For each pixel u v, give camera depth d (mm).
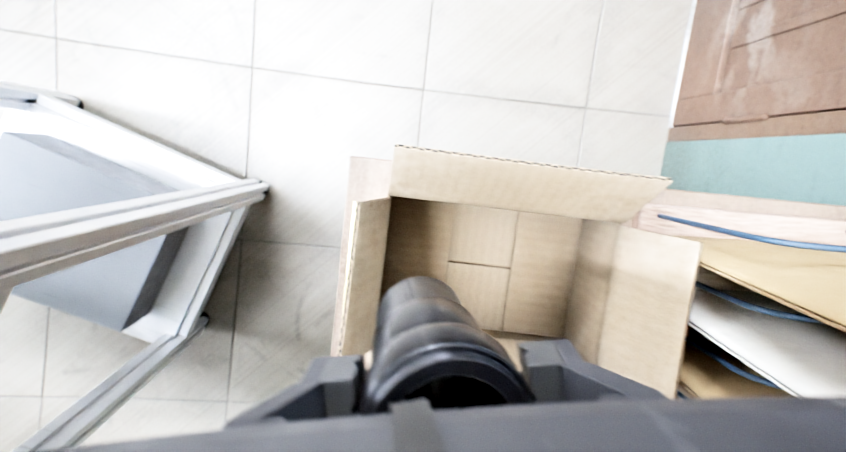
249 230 1169
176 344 1009
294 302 1195
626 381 112
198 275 1025
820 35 845
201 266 1023
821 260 290
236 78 1130
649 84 1190
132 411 1200
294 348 1208
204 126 1138
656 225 382
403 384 112
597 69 1178
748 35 997
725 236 386
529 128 1184
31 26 1097
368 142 1164
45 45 1102
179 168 1000
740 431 80
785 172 853
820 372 248
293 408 119
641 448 78
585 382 117
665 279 299
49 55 1105
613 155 1203
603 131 1195
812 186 801
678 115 1172
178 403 1205
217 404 1211
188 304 1030
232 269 1177
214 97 1132
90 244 514
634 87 1188
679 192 393
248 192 985
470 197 305
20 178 889
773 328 292
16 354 1170
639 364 310
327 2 1124
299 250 1183
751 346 276
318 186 1168
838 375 245
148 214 597
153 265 923
